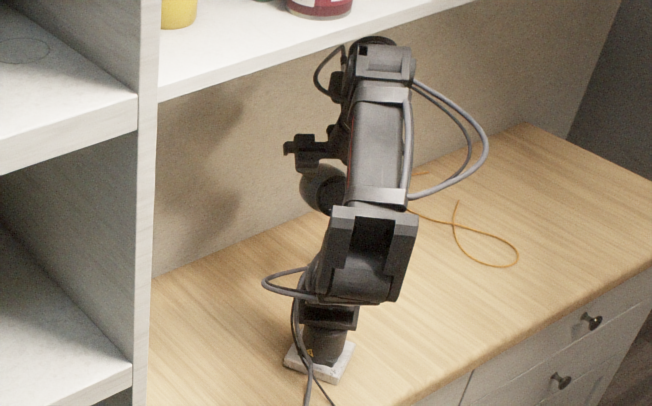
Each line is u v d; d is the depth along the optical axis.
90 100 0.641
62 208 0.855
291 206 1.489
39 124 0.615
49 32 0.739
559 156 1.655
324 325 1.174
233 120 1.284
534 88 1.711
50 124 0.618
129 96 0.645
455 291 1.352
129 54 0.638
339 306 1.136
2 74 0.677
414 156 1.613
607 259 1.407
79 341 0.870
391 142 0.899
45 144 0.626
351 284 0.895
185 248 1.396
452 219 1.502
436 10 0.995
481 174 1.611
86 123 0.636
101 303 0.856
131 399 0.879
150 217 0.734
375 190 0.860
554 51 1.672
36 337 0.876
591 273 1.380
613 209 1.516
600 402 2.365
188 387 1.204
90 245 0.828
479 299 1.336
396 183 0.872
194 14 0.934
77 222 0.835
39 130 0.615
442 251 1.432
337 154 1.115
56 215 0.875
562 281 1.366
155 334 1.289
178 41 0.907
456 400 1.370
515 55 1.604
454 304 1.328
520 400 1.548
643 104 2.503
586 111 2.660
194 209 1.352
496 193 1.562
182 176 1.293
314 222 1.503
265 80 1.272
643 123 2.523
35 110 0.630
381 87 0.928
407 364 1.230
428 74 1.488
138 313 0.801
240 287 1.370
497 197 1.552
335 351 1.192
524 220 1.495
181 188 1.307
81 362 0.847
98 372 0.836
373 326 1.293
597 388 1.781
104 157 0.735
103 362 0.846
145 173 0.700
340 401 1.178
